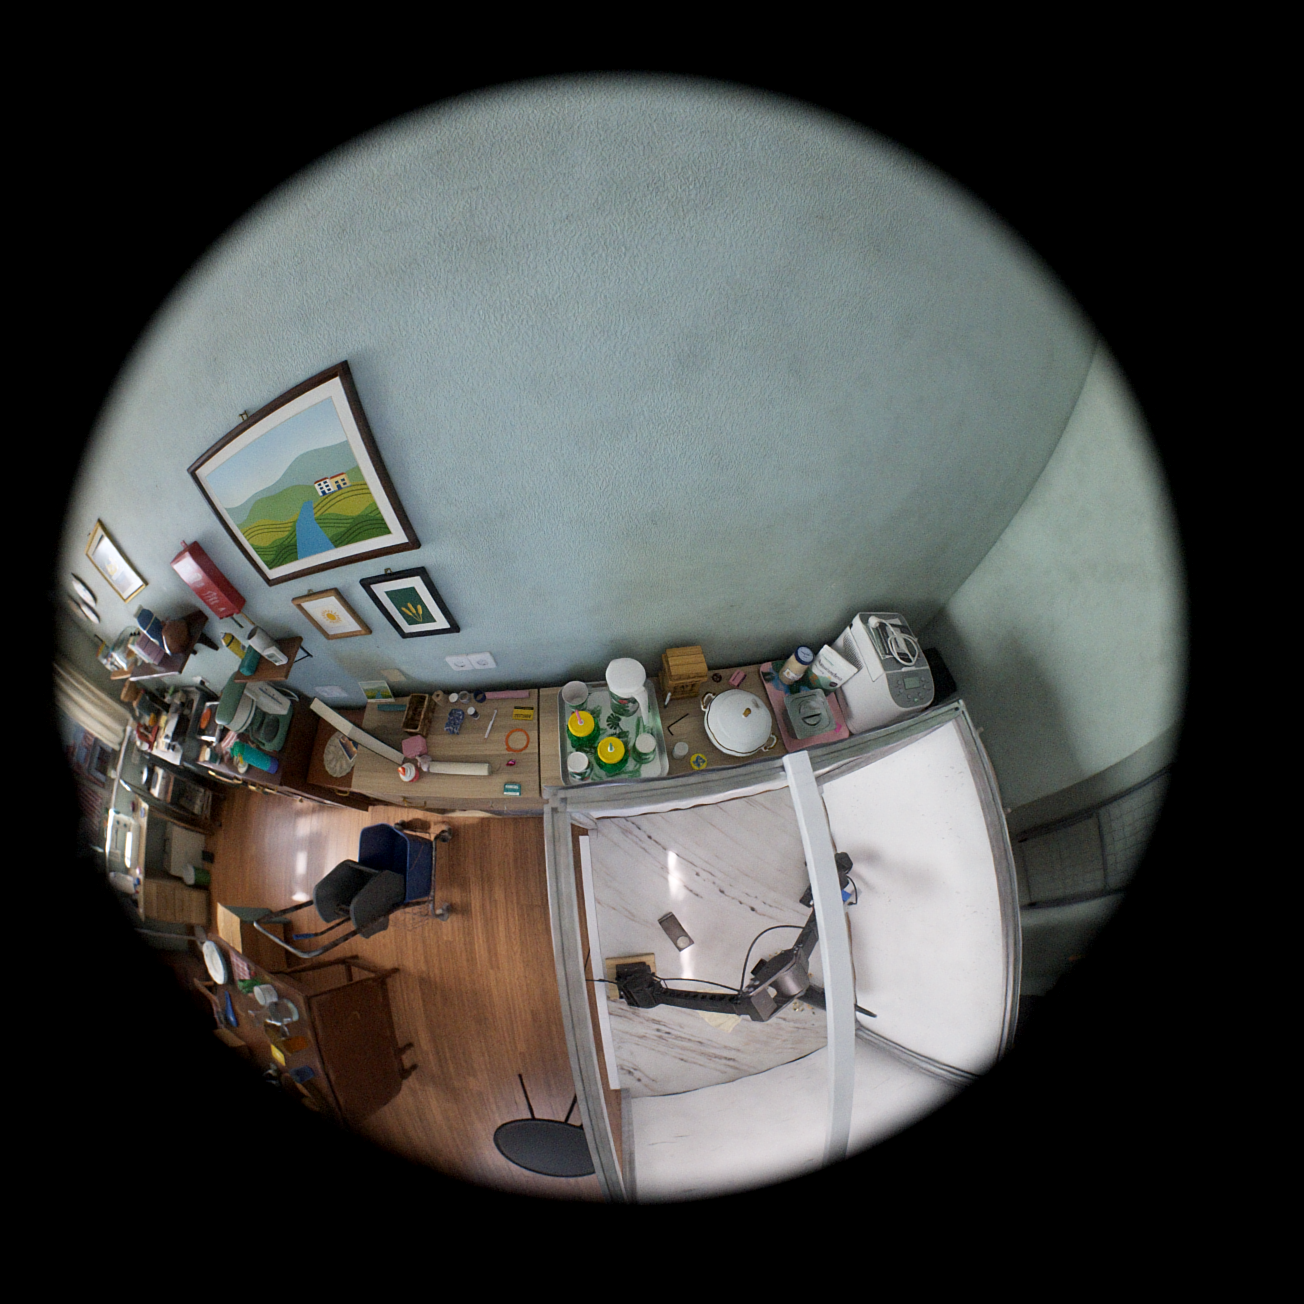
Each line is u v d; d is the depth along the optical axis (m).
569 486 0.574
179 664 0.433
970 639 0.965
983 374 0.286
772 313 0.318
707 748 1.029
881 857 0.614
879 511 0.665
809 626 1.091
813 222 0.166
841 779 0.853
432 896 1.089
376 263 0.171
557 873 0.331
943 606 1.118
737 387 0.434
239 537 0.429
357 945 0.933
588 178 0.139
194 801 0.923
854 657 1.000
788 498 0.635
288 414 0.295
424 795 0.902
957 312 0.200
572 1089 0.570
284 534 0.479
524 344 0.349
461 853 1.389
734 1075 0.361
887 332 0.299
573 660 1.078
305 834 1.266
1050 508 0.451
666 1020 0.531
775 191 0.134
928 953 0.324
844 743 0.416
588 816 0.673
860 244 0.173
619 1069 0.410
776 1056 0.387
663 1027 0.515
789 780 0.385
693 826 0.922
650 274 0.277
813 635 1.150
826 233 0.176
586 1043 0.187
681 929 0.697
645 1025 0.522
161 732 0.641
